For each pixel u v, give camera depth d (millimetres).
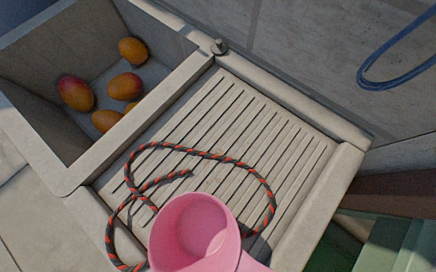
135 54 676
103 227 321
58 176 356
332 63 316
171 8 516
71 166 363
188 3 449
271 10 317
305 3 273
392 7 214
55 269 974
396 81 224
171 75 436
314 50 320
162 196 360
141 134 416
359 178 467
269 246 328
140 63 735
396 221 435
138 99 717
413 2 201
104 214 330
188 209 348
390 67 262
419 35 216
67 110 709
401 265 337
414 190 311
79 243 1015
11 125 401
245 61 444
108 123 561
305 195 357
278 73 427
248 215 348
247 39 409
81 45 633
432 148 311
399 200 338
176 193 366
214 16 423
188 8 464
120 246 310
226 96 444
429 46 218
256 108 424
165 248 276
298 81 404
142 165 389
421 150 328
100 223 324
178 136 405
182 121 424
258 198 358
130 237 324
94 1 584
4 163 1198
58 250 1006
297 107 396
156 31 574
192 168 379
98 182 379
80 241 1019
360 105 343
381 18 228
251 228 340
